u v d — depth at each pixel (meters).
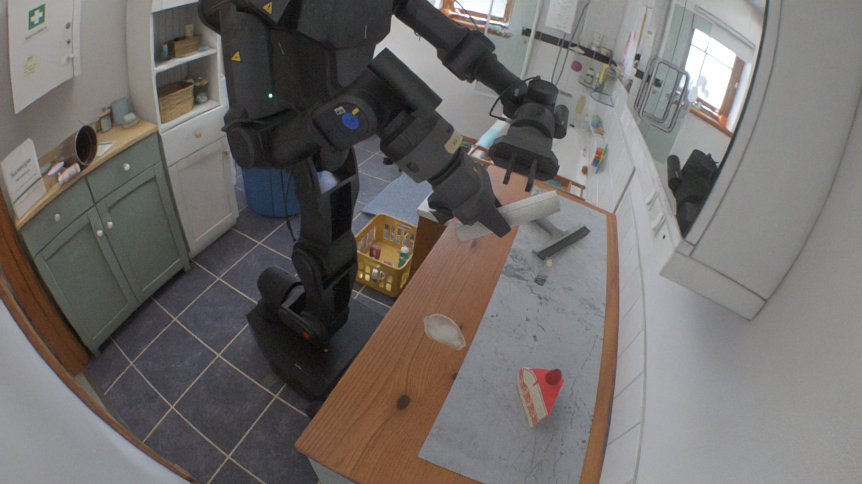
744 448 0.182
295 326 1.262
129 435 0.587
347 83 0.704
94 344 1.119
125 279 1.268
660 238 0.321
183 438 1.055
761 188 0.202
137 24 0.947
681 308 0.460
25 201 0.638
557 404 0.546
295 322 1.242
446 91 3.100
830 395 0.091
